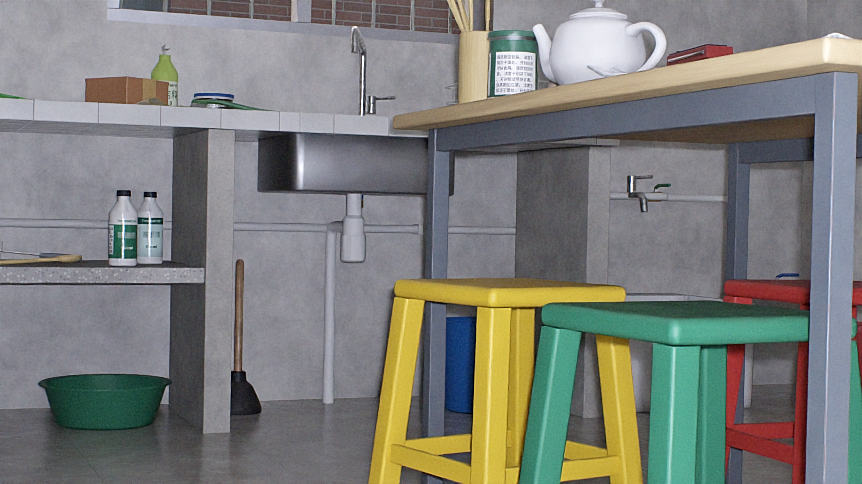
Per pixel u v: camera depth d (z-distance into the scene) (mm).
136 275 3308
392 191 3602
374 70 4087
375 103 4004
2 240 3701
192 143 3538
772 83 1415
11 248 3710
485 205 4234
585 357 3763
